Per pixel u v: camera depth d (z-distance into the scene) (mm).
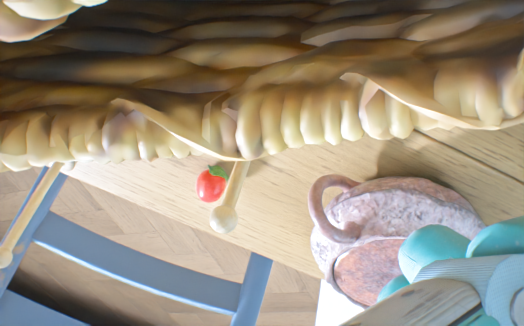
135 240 1863
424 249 126
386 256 303
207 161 355
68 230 714
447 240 125
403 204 295
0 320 625
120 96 182
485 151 302
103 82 196
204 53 197
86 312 2412
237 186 232
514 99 136
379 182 312
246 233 407
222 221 216
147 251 1901
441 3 182
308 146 327
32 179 1716
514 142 293
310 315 2013
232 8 220
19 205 1850
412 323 66
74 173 394
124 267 721
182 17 223
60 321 662
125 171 380
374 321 69
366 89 154
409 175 328
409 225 293
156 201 399
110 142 173
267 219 389
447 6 181
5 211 1900
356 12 199
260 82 180
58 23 117
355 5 200
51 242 692
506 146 296
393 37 186
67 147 175
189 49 199
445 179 324
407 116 151
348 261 316
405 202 295
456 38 166
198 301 723
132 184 390
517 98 136
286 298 1952
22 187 1762
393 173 329
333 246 318
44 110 186
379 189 301
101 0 101
